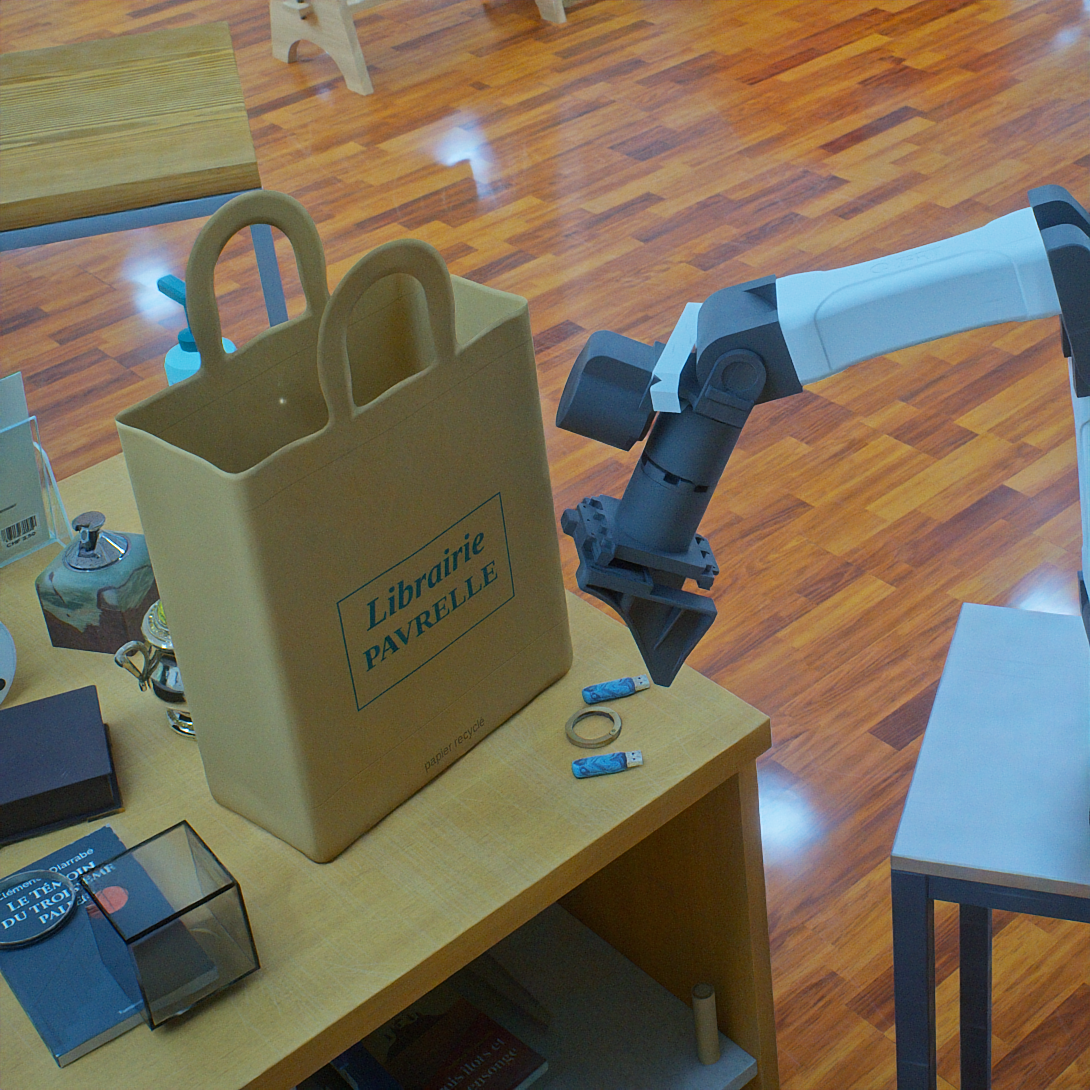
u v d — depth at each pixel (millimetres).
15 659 1550
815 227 4271
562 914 1847
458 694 1451
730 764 1482
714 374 1297
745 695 2937
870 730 2857
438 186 4544
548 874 1370
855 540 3265
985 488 3378
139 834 1421
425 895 1356
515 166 4620
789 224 4289
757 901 1605
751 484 3422
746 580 3183
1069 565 3178
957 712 1568
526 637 1499
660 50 5216
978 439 3512
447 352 1339
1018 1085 2309
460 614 1426
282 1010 1274
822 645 3031
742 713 1505
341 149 4753
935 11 5370
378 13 5564
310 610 1303
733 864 1589
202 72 2536
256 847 1404
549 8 5426
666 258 4177
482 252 4242
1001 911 2544
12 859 1406
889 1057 2352
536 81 5069
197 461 1242
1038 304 1289
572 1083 1680
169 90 2488
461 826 1413
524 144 4727
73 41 5484
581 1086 1676
